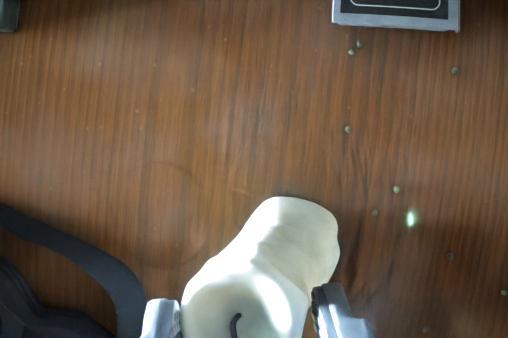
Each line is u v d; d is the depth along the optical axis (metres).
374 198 0.278
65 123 0.312
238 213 0.294
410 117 0.271
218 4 0.287
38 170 0.319
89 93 0.307
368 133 0.276
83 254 0.305
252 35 0.285
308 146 0.283
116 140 0.306
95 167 0.310
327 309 0.172
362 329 0.158
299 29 0.279
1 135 0.323
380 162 0.276
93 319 0.309
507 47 0.257
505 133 0.261
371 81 0.274
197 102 0.294
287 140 0.285
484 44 0.260
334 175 0.282
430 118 0.269
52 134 0.315
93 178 0.311
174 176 0.300
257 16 0.283
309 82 0.281
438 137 0.269
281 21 0.281
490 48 0.259
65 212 0.317
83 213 0.314
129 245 0.309
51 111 0.314
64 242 0.308
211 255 0.299
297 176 0.286
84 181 0.312
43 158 0.317
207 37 0.290
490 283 0.268
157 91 0.298
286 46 0.282
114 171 0.308
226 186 0.294
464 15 0.261
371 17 0.257
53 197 0.318
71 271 0.320
